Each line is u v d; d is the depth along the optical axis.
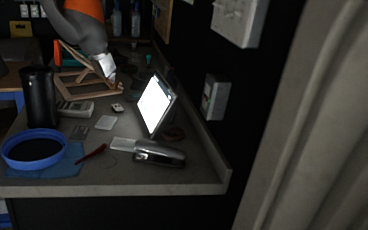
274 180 0.493
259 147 0.538
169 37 1.434
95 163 0.783
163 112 0.845
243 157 0.647
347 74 0.374
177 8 1.267
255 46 0.576
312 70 0.393
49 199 0.734
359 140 0.471
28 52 2.508
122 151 0.837
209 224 0.818
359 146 0.435
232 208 0.705
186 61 1.122
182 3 1.180
